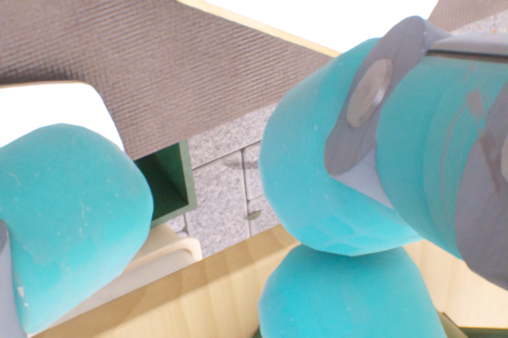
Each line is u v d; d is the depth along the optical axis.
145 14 0.305
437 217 0.067
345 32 0.287
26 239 0.102
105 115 0.310
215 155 1.493
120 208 0.111
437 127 0.066
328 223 0.097
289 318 0.111
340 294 0.109
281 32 0.289
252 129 1.503
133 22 0.305
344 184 0.090
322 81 0.093
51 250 0.104
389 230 0.092
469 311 0.640
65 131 0.113
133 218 0.113
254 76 0.344
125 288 1.181
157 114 0.331
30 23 0.286
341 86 0.092
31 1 0.282
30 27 0.287
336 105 0.091
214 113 0.344
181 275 0.497
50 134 0.113
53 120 0.301
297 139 0.095
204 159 1.486
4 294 0.099
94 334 0.471
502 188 0.054
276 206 0.104
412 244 0.560
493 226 0.053
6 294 0.100
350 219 0.094
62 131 0.113
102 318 0.478
